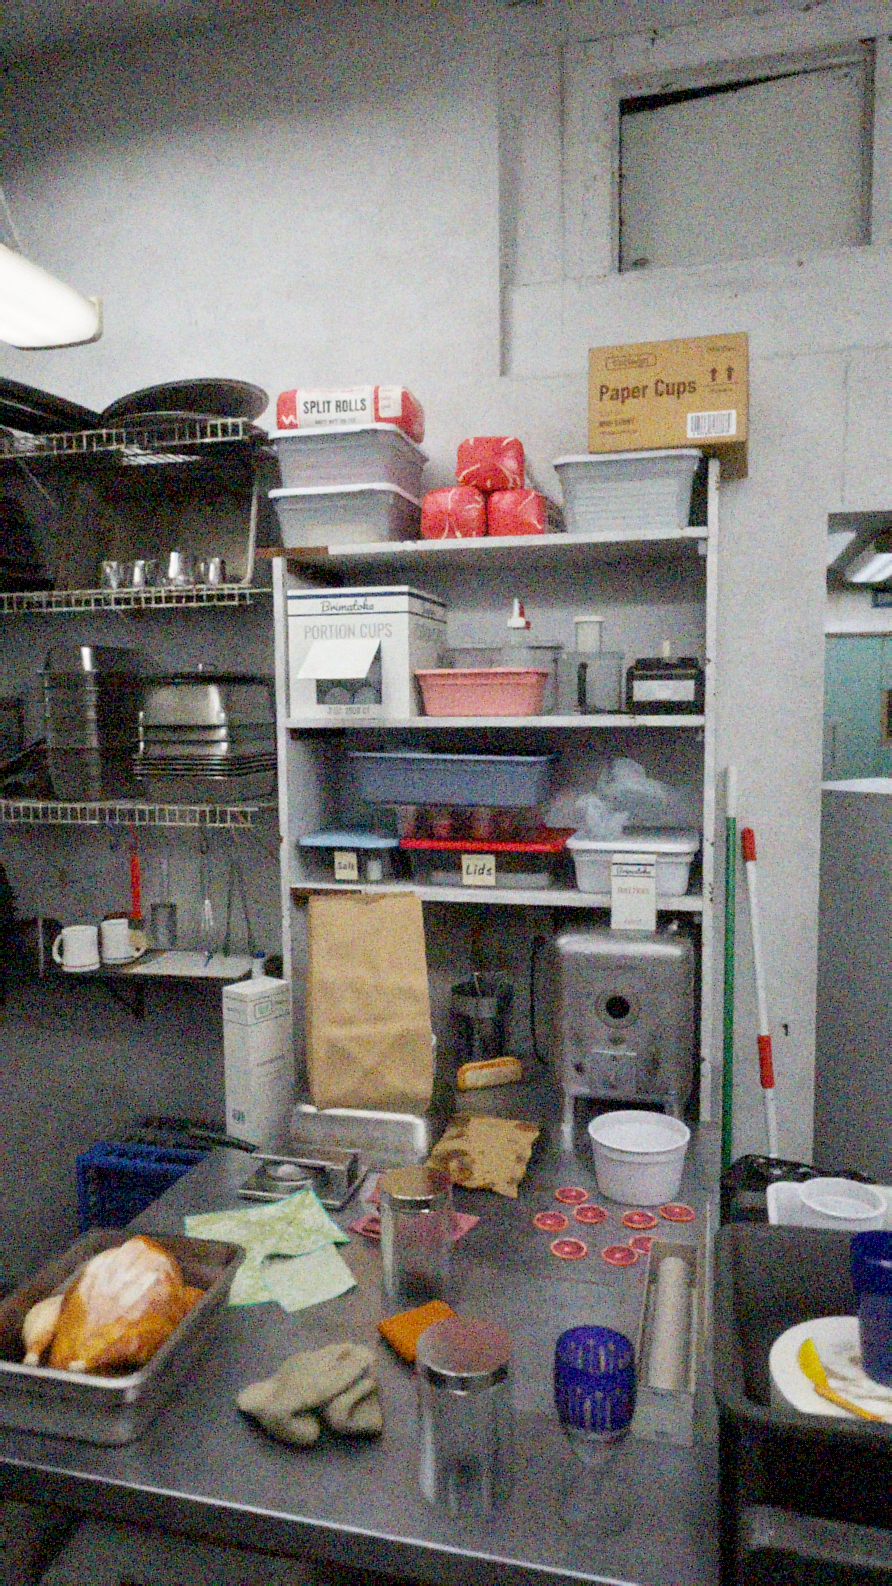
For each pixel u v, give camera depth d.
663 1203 1.787
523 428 2.434
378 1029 1.977
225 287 2.584
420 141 2.431
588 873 2.172
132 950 2.651
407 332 2.481
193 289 2.605
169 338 2.633
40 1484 1.183
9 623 2.826
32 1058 2.940
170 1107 2.842
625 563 2.395
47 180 2.676
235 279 2.575
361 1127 1.940
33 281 1.996
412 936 2.003
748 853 2.362
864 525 4.454
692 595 2.364
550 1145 2.025
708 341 1.977
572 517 2.425
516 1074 2.354
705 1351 1.379
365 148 2.465
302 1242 1.658
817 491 2.287
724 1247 1.288
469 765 2.215
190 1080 2.819
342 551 2.210
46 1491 1.182
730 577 2.350
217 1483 1.154
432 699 2.216
